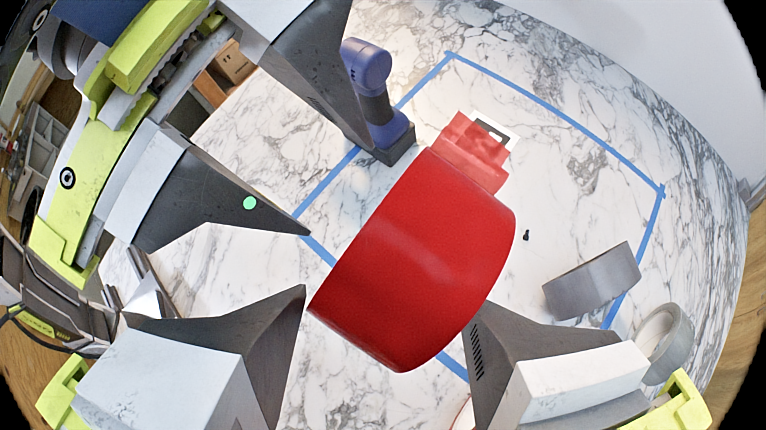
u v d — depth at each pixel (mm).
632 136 424
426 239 94
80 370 53
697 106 358
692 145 388
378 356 108
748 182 285
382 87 362
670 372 212
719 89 269
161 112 87
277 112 569
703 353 258
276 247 468
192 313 453
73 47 52
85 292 1262
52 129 1877
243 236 486
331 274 96
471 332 95
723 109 286
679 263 333
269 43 87
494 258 95
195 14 69
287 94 582
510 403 58
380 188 472
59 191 69
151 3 57
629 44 419
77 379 51
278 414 80
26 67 1299
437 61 547
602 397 51
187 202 89
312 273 444
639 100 445
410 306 93
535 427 50
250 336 72
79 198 74
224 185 96
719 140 341
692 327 219
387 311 95
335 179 492
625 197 393
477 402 80
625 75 470
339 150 510
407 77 543
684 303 308
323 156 511
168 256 502
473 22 576
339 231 460
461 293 92
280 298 103
